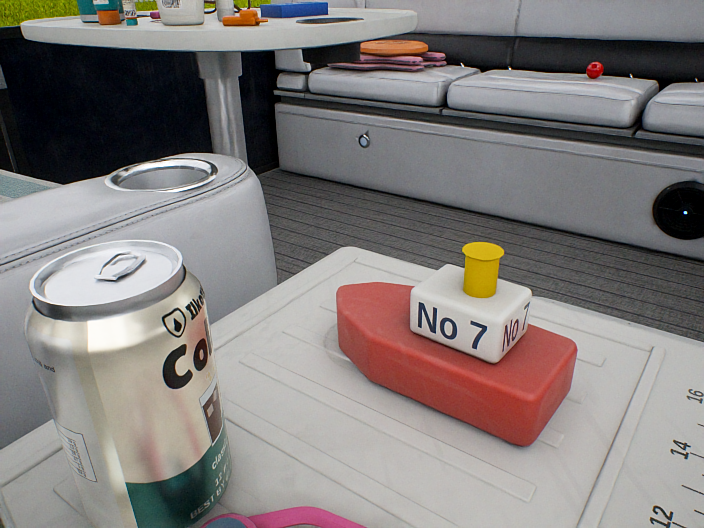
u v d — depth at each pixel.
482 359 0.299
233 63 0.940
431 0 2.236
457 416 0.308
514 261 1.655
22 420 0.412
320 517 0.248
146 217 0.474
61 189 0.506
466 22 2.168
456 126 1.907
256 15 0.758
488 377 0.289
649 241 1.669
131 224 0.463
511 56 2.098
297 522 0.249
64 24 0.912
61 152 1.708
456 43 2.209
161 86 1.929
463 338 0.302
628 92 1.622
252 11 0.750
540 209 1.833
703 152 1.541
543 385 0.283
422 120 1.999
